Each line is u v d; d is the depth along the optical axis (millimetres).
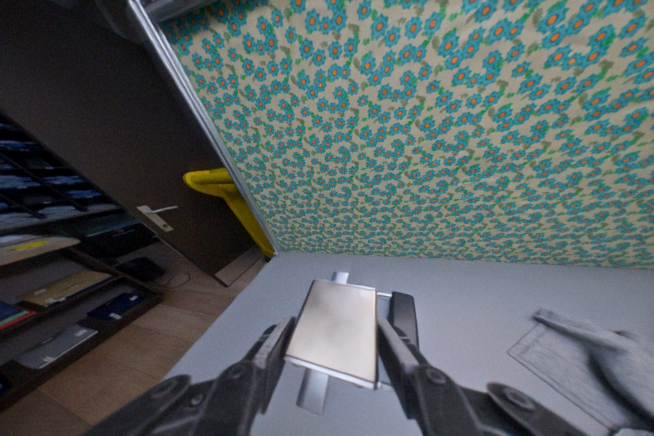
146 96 800
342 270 430
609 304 274
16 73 508
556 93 192
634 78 174
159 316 1123
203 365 245
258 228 1108
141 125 788
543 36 166
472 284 343
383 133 254
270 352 57
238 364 50
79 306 1040
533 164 246
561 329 231
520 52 176
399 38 185
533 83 190
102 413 670
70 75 598
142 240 2306
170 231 929
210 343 276
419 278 375
